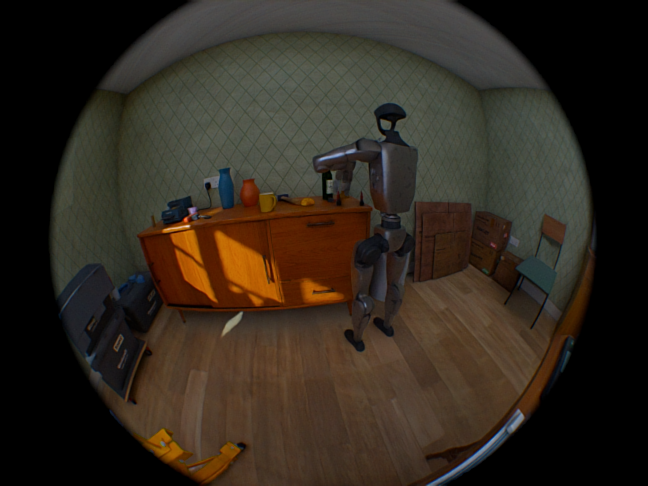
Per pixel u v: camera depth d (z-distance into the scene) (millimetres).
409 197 725
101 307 351
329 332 1176
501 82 601
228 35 588
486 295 1237
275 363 924
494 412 244
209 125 1019
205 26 327
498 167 1361
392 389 709
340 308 1403
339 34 825
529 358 390
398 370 823
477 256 1677
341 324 1242
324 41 857
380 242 790
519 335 648
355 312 943
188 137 1008
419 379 726
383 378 791
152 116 800
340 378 827
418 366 815
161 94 731
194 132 1007
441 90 1129
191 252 924
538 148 613
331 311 1377
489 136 1333
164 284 957
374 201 771
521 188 1068
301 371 879
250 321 1257
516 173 1092
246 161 1193
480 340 822
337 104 1135
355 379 812
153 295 1130
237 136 1107
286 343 1083
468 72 846
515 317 835
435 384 657
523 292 1049
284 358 966
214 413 504
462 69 853
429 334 1032
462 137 1353
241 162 1188
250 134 1122
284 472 239
